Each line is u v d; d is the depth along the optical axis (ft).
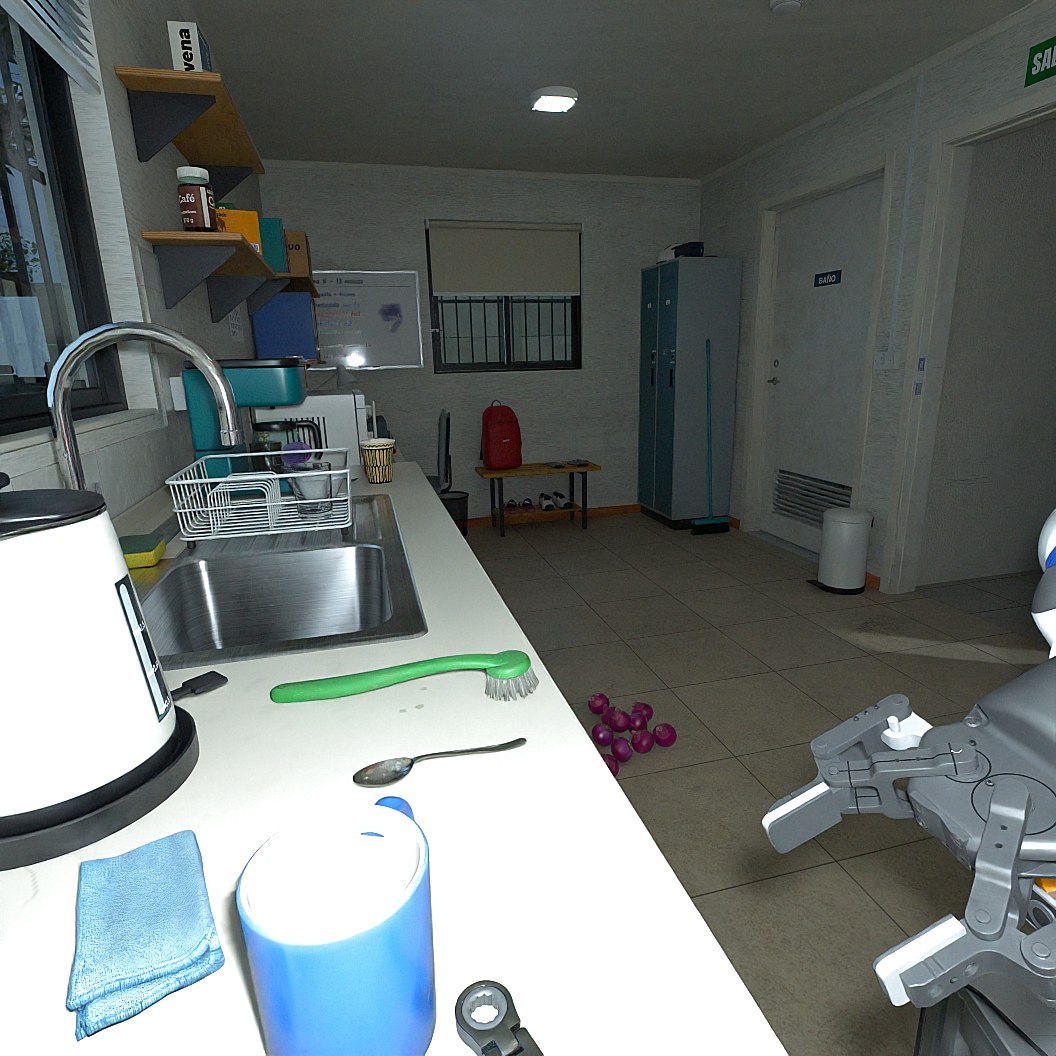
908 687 7.844
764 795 6.003
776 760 6.512
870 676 8.132
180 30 5.540
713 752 6.669
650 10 7.663
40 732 1.362
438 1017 1.029
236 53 8.454
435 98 10.076
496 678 1.944
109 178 4.644
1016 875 0.851
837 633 9.389
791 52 8.837
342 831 1.050
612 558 13.129
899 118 9.788
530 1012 1.033
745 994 1.054
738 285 13.985
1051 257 10.258
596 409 15.963
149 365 4.990
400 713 1.920
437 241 14.157
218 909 1.244
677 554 13.280
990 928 0.806
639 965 1.108
